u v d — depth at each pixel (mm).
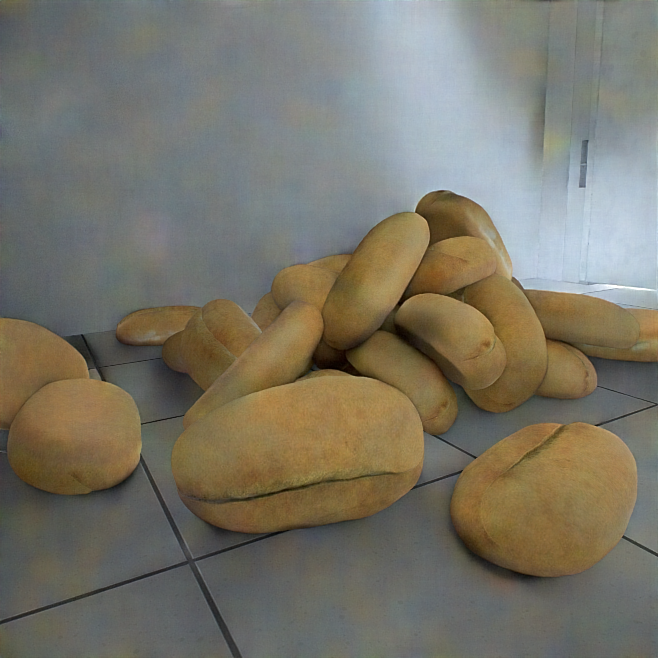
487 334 349
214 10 792
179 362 573
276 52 848
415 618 229
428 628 223
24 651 215
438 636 219
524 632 219
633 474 285
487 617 228
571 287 1080
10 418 370
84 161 746
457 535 286
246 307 901
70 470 307
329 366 500
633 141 965
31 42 690
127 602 242
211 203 842
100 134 749
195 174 822
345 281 421
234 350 469
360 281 411
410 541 282
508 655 208
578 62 1055
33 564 270
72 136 733
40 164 721
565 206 1139
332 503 278
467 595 241
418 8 957
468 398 485
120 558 274
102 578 259
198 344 496
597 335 468
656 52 909
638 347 550
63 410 352
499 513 250
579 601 235
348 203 959
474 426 424
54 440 310
